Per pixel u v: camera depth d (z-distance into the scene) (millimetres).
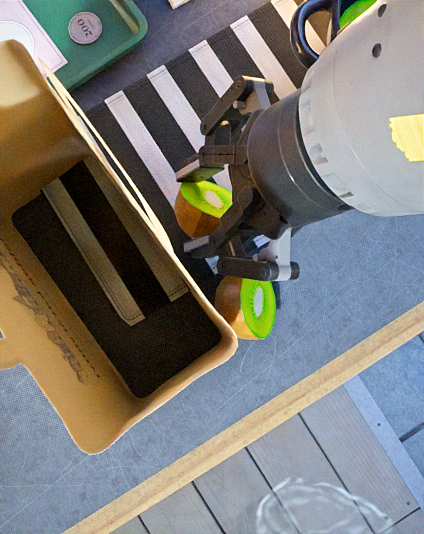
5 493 505
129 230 521
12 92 357
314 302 518
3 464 507
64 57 534
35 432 509
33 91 374
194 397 511
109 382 454
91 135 528
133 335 516
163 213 522
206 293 519
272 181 356
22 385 513
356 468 1384
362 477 1382
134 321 514
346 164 295
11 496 505
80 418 324
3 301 337
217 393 512
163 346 515
